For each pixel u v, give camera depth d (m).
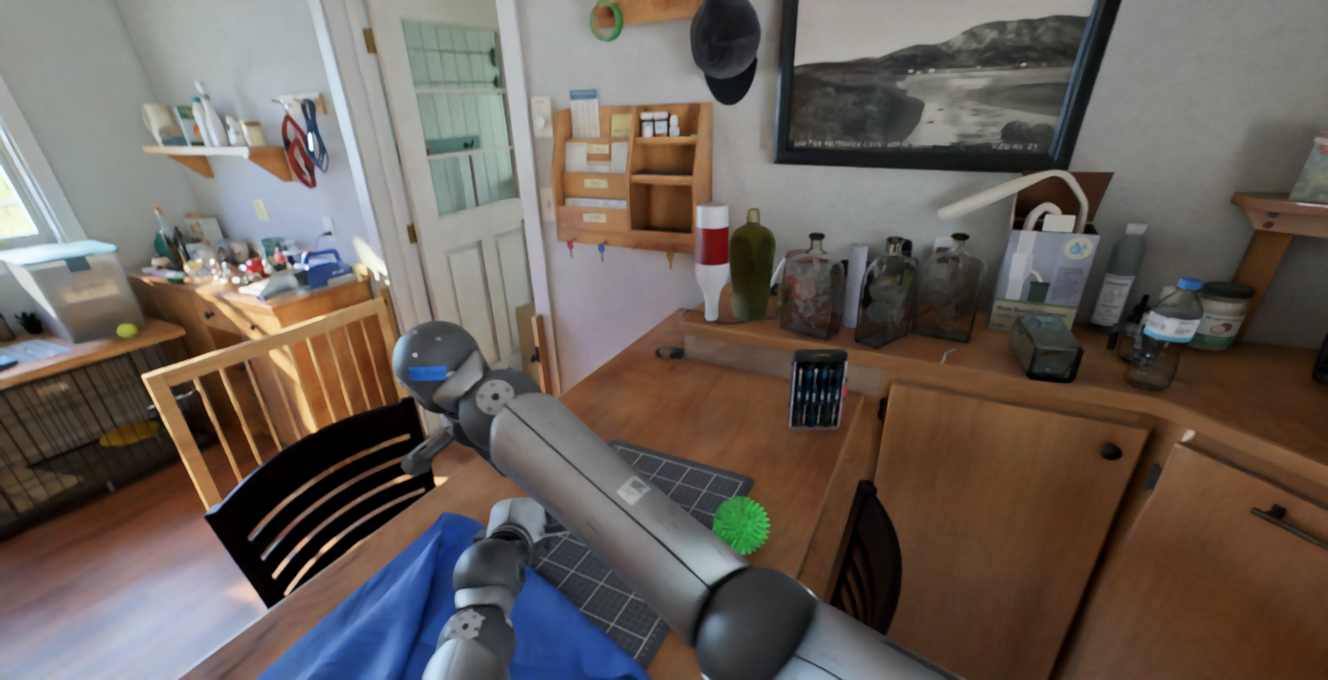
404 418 1.190
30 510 2.322
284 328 2.251
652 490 0.428
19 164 2.493
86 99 2.628
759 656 0.348
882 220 1.395
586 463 0.427
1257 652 0.888
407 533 0.876
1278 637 0.860
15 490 2.398
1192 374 1.030
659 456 1.039
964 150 1.214
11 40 2.419
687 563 0.395
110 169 2.732
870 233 1.421
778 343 1.259
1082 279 1.133
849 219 1.433
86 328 2.425
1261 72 1.003
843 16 1.223
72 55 2.571
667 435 1.108
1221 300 1.114
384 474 1.188
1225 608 0.916
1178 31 1.029
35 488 2.409
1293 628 0.842
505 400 0.455
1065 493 1.083
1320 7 0.948
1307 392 0.959
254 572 0.917
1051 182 1.164
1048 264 1.153
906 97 1.227
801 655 0.335
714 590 0.398
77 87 2.598
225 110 2.582
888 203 1.373
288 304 2.234
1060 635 1.204
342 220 2.479
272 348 2.077
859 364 1.207
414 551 0.836
